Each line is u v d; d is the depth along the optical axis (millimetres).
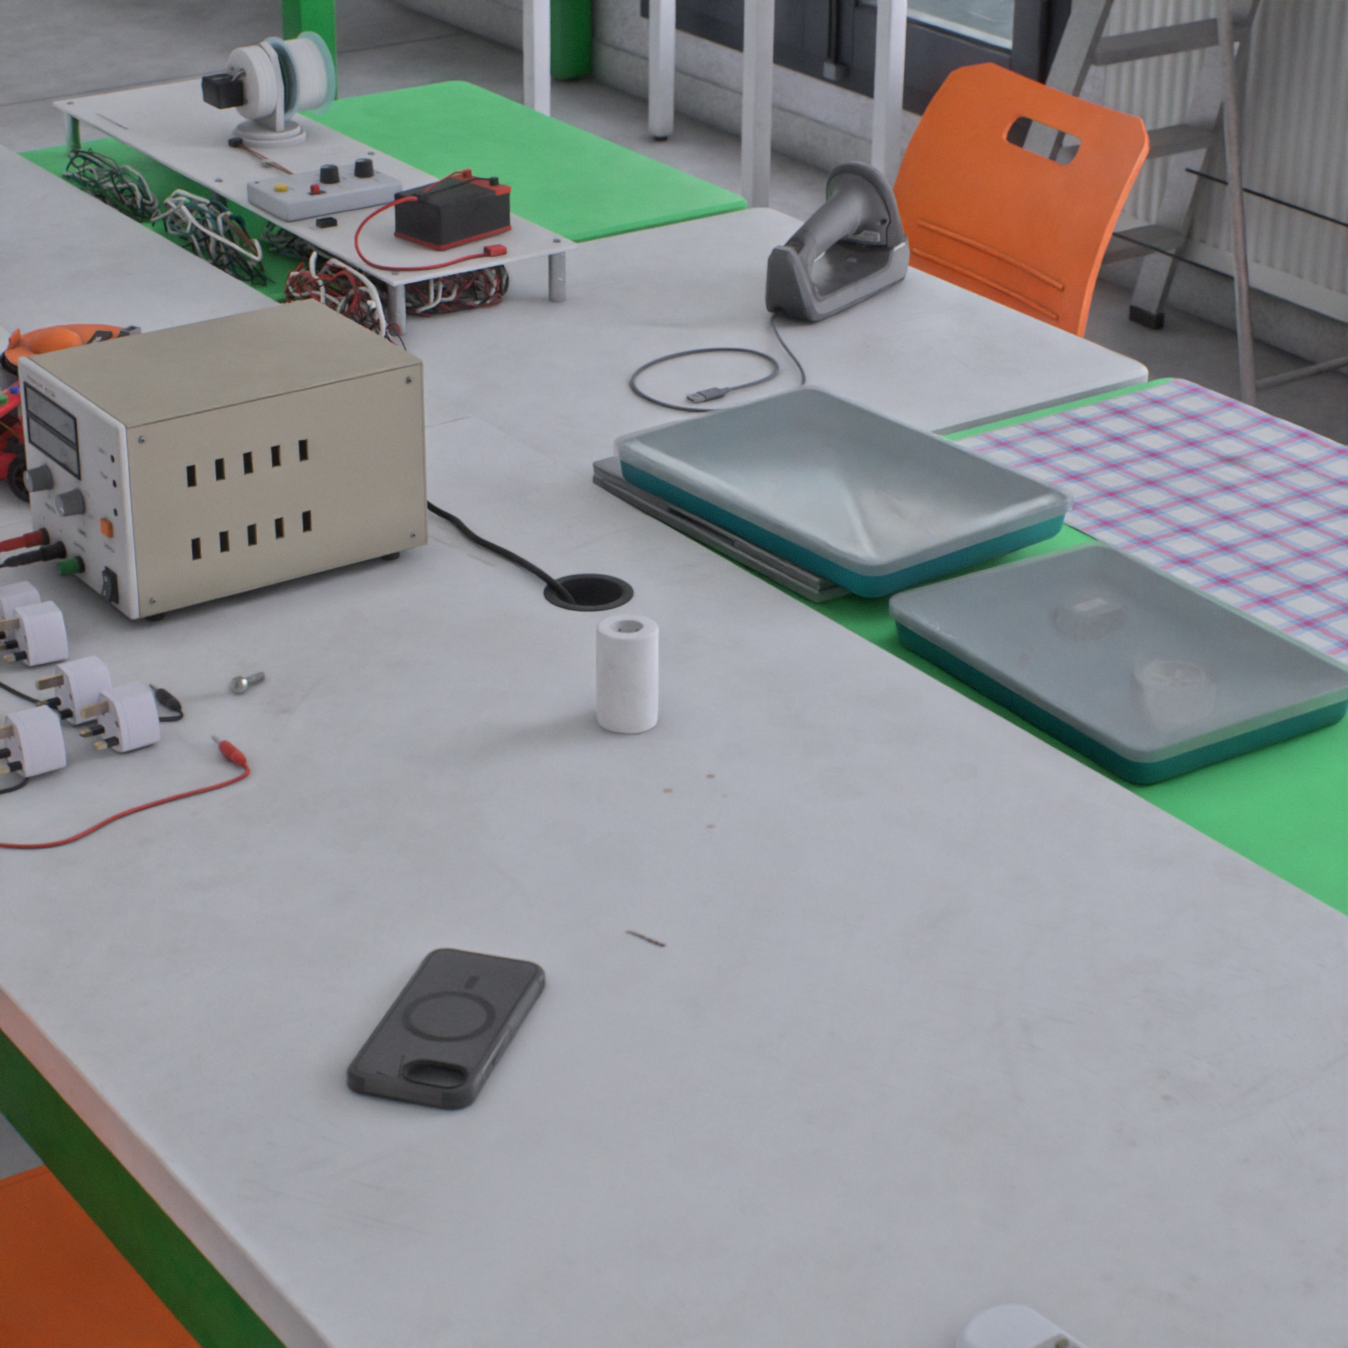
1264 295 5103
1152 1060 1732
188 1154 1634
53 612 2180
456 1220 1583
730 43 6219
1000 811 2005
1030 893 1906
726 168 6051
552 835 1967
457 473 2539
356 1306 1516
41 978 1797
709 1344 1493
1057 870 1933
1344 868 1980
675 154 6139
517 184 3384
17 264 3039
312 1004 1775
